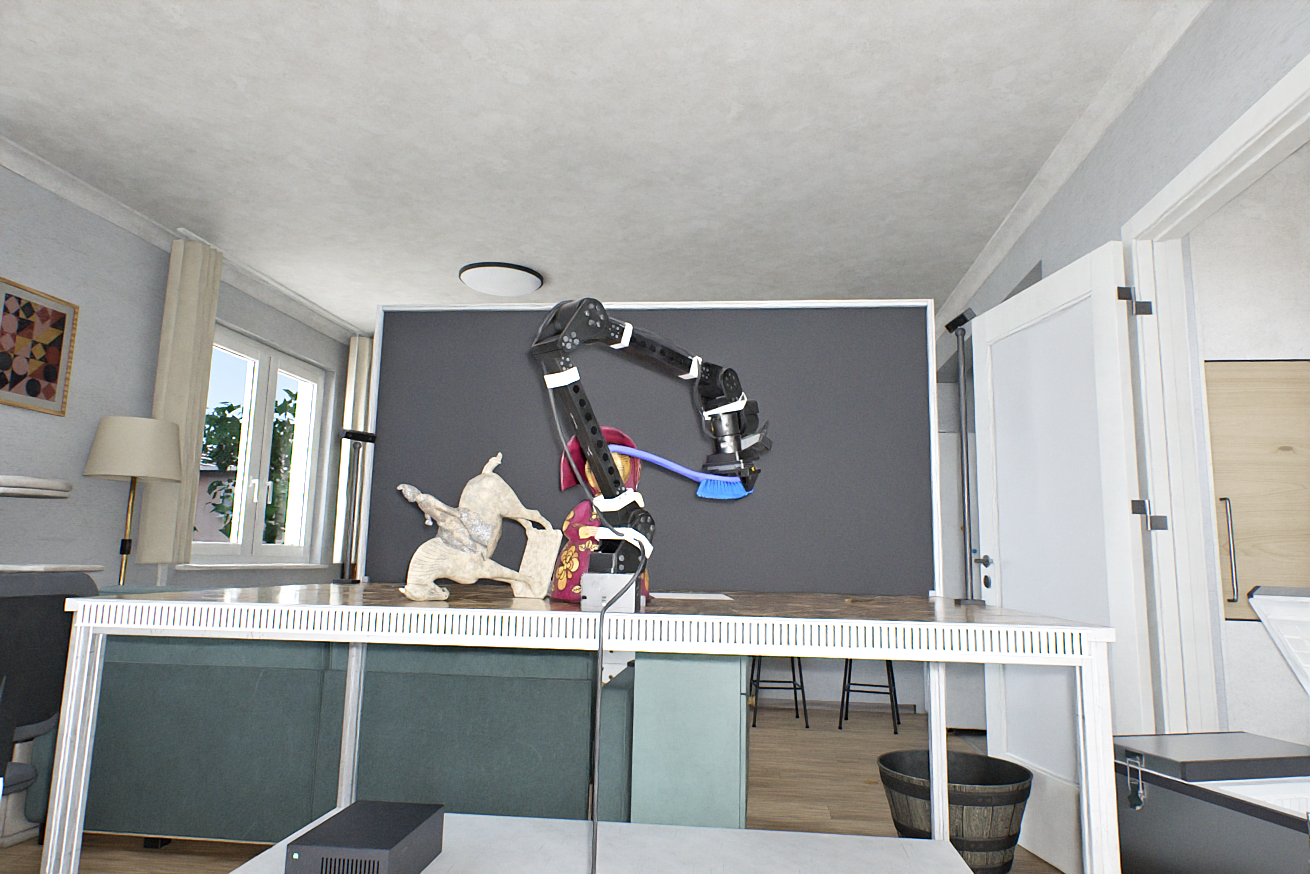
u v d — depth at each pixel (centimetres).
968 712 494.7
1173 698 241.5
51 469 354.6
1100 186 291.6
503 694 266.1
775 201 366.3
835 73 269.7
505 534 266.2
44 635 197.4
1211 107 220.1
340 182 357.0
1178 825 193.3
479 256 441.5
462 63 268.7
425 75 275.9
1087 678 134.1
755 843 228.7
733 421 173.0
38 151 335.5
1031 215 360.9
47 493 311.3
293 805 269.0
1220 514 265.4
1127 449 252.3
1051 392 293.6
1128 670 246.6
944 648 133.5
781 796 357.3
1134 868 204.7
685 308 271.0
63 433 360.6
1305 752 206.9
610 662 549.0
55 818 147.7
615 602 143.9
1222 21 215.2
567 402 144.7
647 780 256.0
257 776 271.7
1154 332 257.9
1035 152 318.4
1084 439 274.1
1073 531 278.0
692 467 263.5
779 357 266.1
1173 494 248.9
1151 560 249.8
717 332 269.4
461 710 266.9
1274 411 268.1
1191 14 228.0
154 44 262.5
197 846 282.9
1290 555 261.1
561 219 390.8
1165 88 245.2
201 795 273.0
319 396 580.0
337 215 392.0
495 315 277.9
